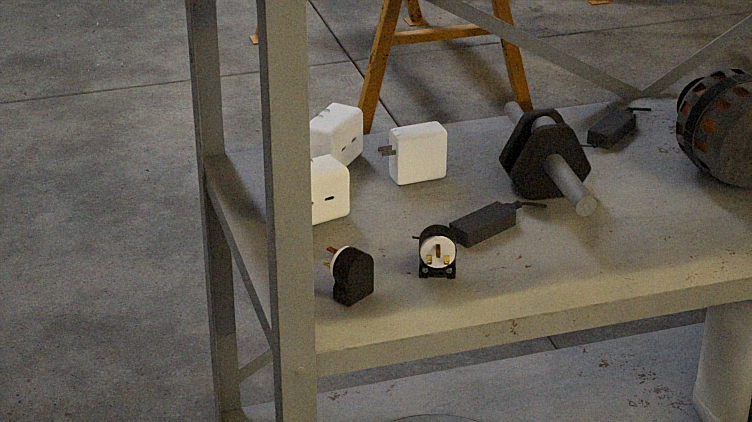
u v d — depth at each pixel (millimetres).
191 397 2109
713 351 1803
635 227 1539
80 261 2453
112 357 2200
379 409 1892
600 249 1498
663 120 1777
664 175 1646
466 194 1605
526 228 1537
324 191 1521
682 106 1635
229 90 3085
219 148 1691
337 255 1392
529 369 1972
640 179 1637
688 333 2051
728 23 3432
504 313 1390
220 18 3460
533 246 1503
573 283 1438
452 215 1562
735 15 3479
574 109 1805
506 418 1875
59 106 3012
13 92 3075
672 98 1835
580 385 1939
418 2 3396
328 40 3336
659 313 1437
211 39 1617
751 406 1779
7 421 2058
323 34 3369
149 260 2456
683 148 1651
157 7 3525
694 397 1878
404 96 3057
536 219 1554
